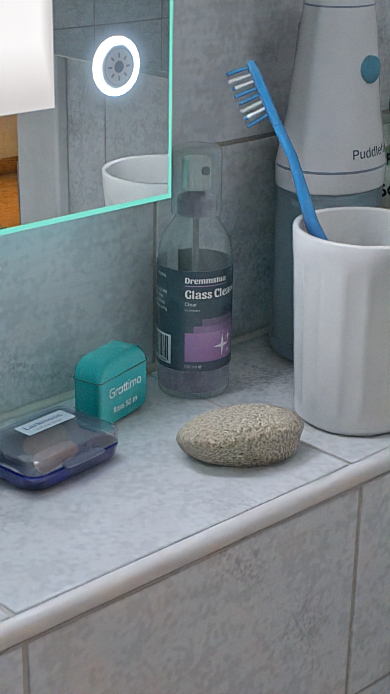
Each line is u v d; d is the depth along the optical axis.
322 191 0.715
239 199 0.758
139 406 0.690
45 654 0.520
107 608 0.537
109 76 0.613
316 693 0.662
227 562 0.583
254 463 0.629
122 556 0.554
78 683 0.538
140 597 0.549
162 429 0.672
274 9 0.734
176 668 0.579
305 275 0.648
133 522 0.581
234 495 0.607
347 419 0.662
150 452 0.647
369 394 0.656
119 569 0.545
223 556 0.580
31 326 0.678
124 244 0.707
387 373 0.653
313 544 0.624
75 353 0.705
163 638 0.567
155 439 0.661
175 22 0.687
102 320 0.711
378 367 0.650
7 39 0.571
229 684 0.609
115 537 0.569
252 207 0.767
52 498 0.601
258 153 0.758
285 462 0.639
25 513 0.587
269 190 0.773
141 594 0.549
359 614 0.669
